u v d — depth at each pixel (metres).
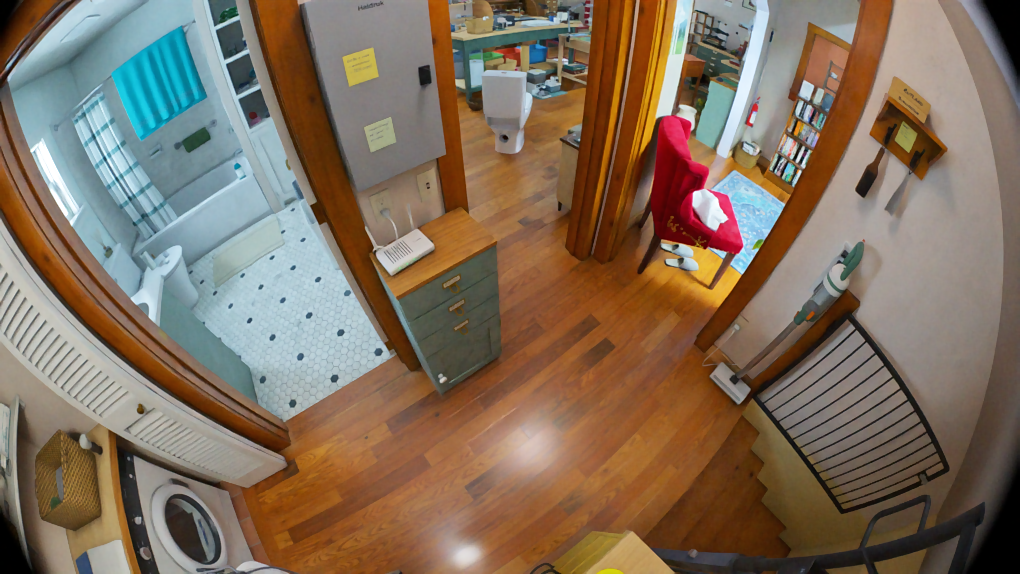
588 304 2.014
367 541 1.170
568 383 1.697
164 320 0.994
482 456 1.465
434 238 1.136
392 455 1.460
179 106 1.570
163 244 2.027
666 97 1.684
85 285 0.436
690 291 2.047
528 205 2.627
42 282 0.269
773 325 1.281
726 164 3.128
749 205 2.649
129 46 1.187
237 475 1.146
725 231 1.743
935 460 0.413
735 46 4.019
